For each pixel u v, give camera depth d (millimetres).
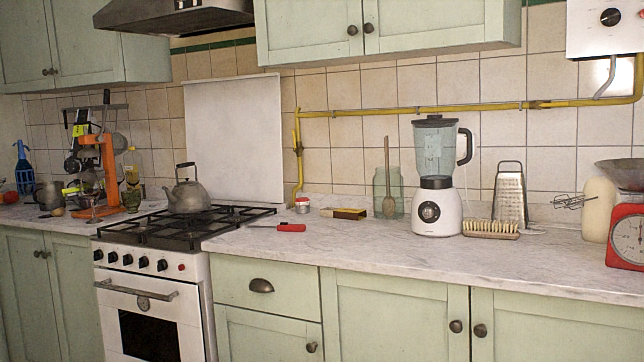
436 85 1813
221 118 2266
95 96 2762
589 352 1161
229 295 1695
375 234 1651
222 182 2298
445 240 1536
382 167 1971
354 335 1479
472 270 1261
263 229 1805
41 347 2376
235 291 1678
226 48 2259
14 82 2619
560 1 1575
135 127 2642
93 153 2171
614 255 1209
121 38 2187
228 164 2271
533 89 1654
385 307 1411
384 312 1415
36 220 2203
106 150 2254
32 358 2435
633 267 1185
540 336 1211
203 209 2169
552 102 1609
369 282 1415
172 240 1863
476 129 1767
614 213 1195
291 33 1741
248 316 1668
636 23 1290
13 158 3082
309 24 1701
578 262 1274
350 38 1625
